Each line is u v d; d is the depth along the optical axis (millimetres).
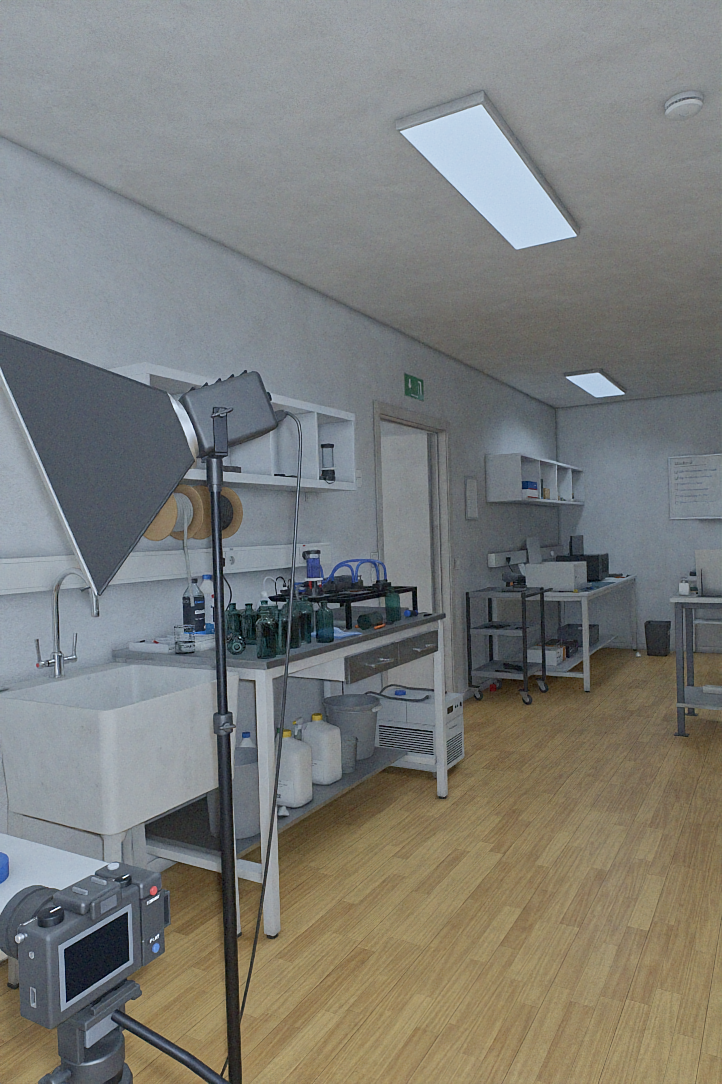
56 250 2536
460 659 5607
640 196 2934
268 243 3290
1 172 2361
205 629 2939
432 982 2133
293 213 2992
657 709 5197
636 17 1898
